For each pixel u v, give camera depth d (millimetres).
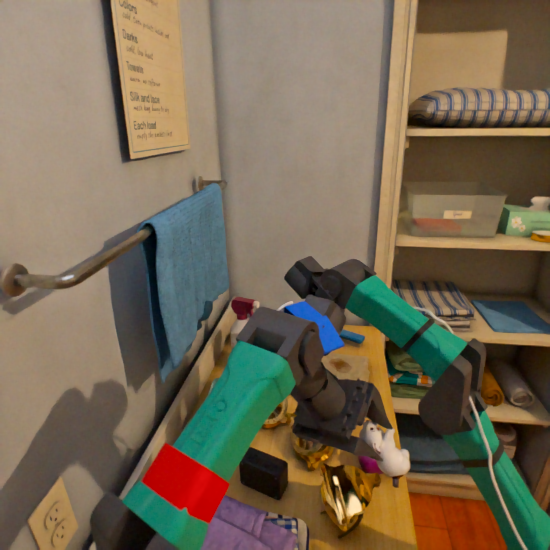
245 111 1218
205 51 1103
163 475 317
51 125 521
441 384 539
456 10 1346
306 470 833
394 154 1176
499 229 1389
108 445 689
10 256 463
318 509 748
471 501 1673
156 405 880
